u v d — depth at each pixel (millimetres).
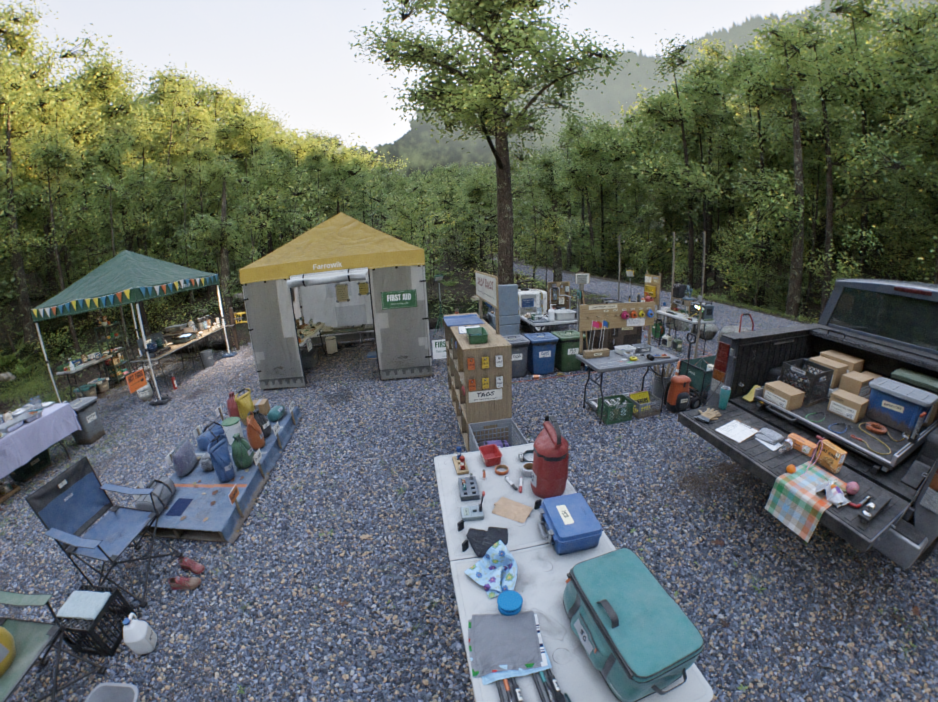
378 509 2758
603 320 3973
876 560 1336
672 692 702
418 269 5386
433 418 4405
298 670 1319
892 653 818
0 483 2072
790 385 2172
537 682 815
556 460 1702
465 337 3309
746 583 1582
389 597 1884
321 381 5853
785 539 1811
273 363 5361
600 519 2485
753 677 1031
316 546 2288
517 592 1162
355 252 5253
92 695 795
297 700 1159
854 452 1450
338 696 1215
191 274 6365
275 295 5095
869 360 1998
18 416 2377
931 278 7951
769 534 1895
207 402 4955
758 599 1445
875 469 1240
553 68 6999
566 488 1859
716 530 2103
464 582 1283
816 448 1525
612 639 785
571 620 1017
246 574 1935
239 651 1359
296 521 2551
